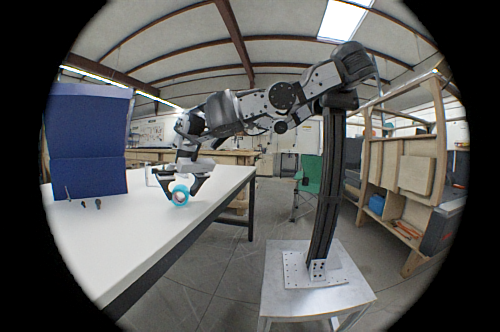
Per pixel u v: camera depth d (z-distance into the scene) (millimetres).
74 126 189
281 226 1703
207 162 326
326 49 3159
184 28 2444
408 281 434
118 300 74
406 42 1544
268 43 3295
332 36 2632
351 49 221
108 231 168
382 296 446
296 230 1592
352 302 253
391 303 349
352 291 300
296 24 2406
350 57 232
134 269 118
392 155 964
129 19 1492
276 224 1757
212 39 3086
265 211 2171
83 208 197
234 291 726
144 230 214
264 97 273
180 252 245
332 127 401
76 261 66
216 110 292
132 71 3605
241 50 3059
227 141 5544
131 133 5811
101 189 301
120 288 83
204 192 506
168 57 3392
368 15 1452
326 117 426
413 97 2604
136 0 1078
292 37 2864
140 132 6200
